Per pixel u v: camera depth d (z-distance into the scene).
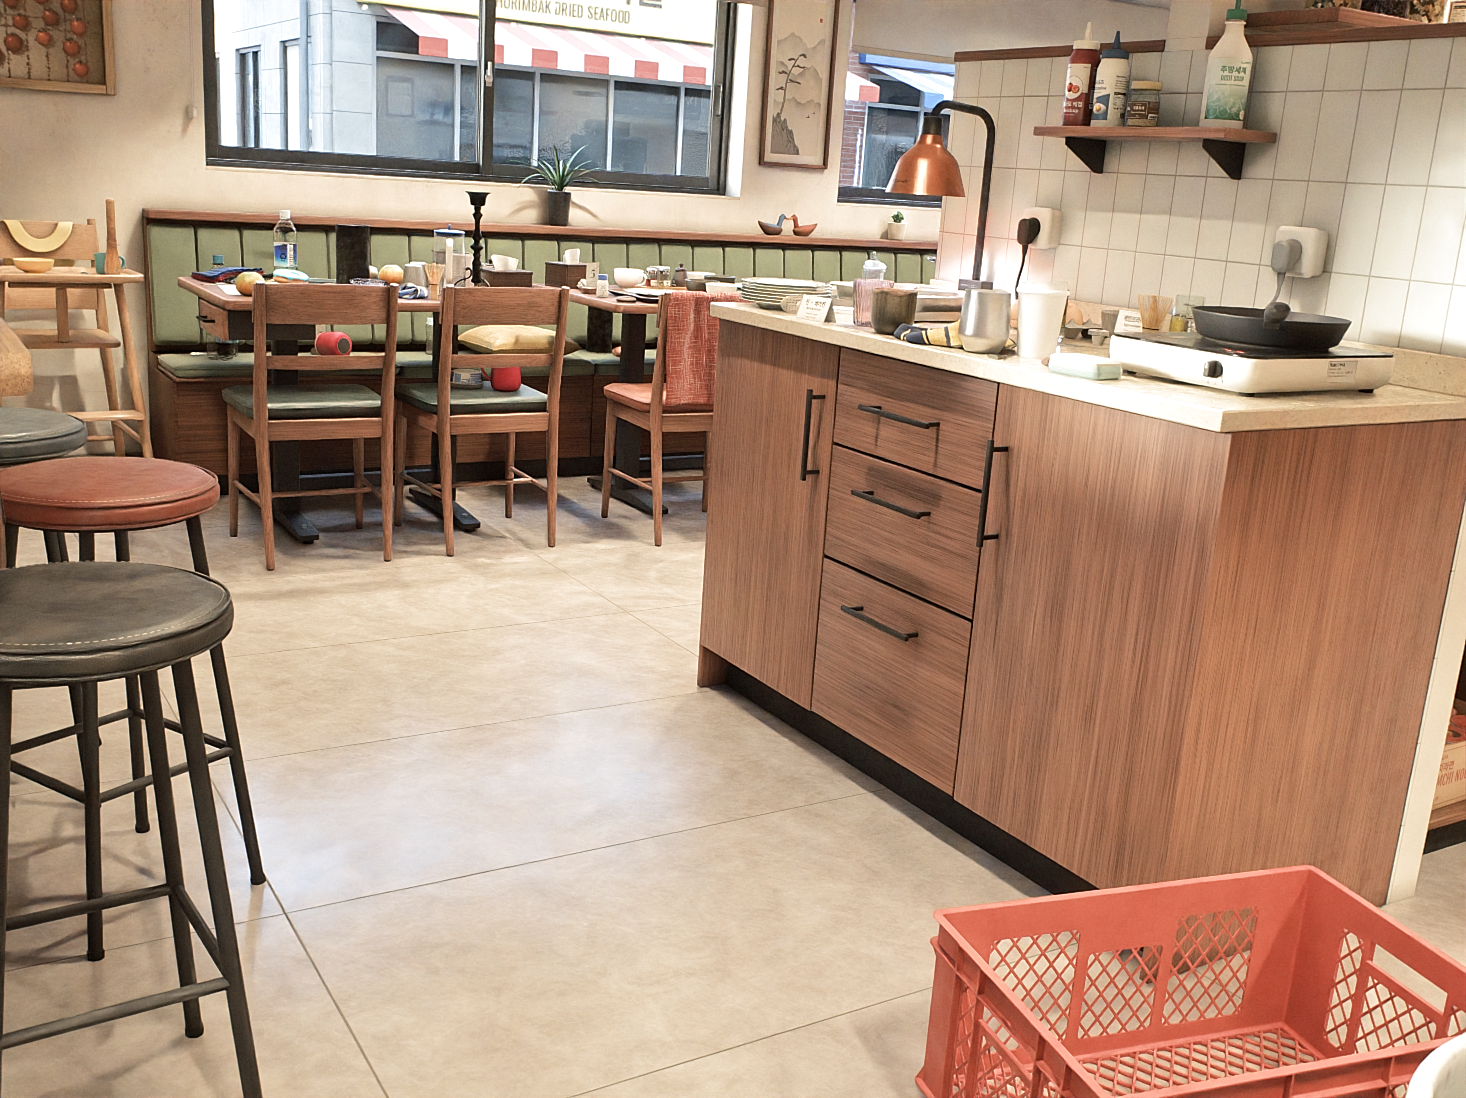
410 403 4.276
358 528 4.447
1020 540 2.307
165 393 4.663
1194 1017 2.069
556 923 2.210
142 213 4.788
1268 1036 2.023
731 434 3.056
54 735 2.208
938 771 2.535
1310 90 2.450
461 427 4.171
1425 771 2.404
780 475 2.903
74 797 2.015
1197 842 2.120
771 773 2.821
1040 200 3.026
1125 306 2.845
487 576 4.030
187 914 1.724
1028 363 2.308
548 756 2.832
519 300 4.115
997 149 3.127
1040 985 2.126
